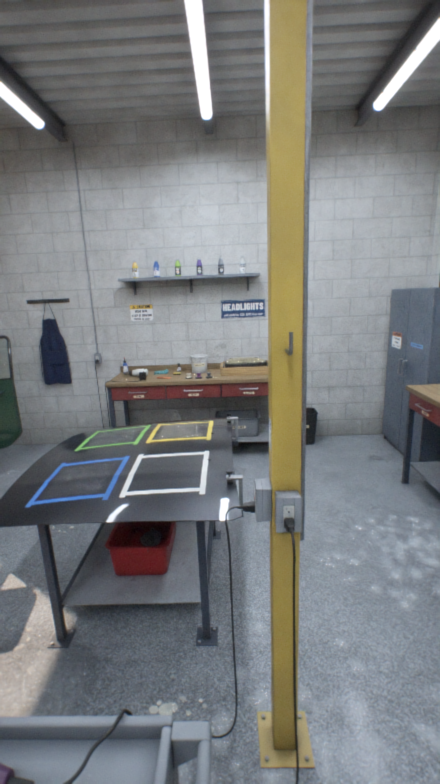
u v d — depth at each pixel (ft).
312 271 13.999
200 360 13.959
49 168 13.365
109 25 8.458
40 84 10.580
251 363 13.700
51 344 14.690
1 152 13.276
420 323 11.636
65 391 15.299
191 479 6.070
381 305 14.236
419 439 11.936
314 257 13.882
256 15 8.351
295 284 3.523
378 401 15.121
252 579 7.892
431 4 8.117
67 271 14.185
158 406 15.366
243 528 9.620
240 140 13.029
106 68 9.970
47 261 14.115
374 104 11.069
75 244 13.951
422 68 10.716
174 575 7.169
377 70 10.745
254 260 13.951
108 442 7.951
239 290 14.216
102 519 5.348
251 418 13.741
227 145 13.074
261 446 14.719
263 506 4.109
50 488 6.260
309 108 3.286
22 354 14.974
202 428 8.295
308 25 3.138
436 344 11.133
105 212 13.669
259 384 12.960
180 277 13.386
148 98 11.630
